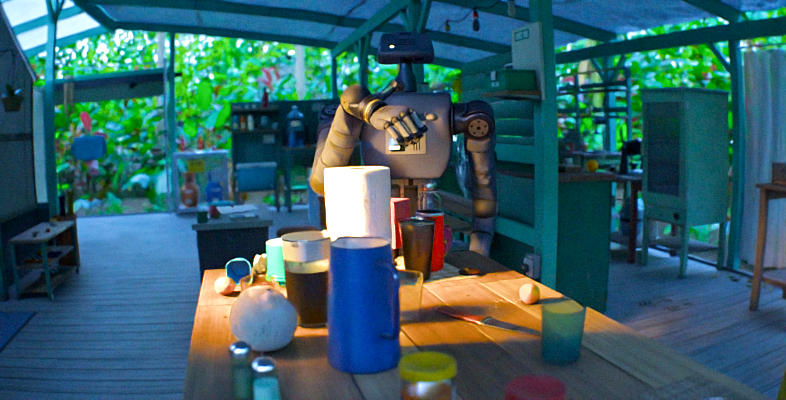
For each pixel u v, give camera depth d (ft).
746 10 11.888
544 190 8.976
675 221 12.815
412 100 5.882
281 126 27.391
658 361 2.744
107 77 25.123
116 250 17.812
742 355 7.739
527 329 3.396
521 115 10.113
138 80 25.533
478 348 3.188
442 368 2.247
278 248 4.453
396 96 5.902
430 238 4.643
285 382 2.782
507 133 10.720
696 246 13.107
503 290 4.330
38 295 12.168
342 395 2.639
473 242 6.328
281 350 3.223
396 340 2.980
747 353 7.773
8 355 8.271
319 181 5.082
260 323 3.051
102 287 13.217
